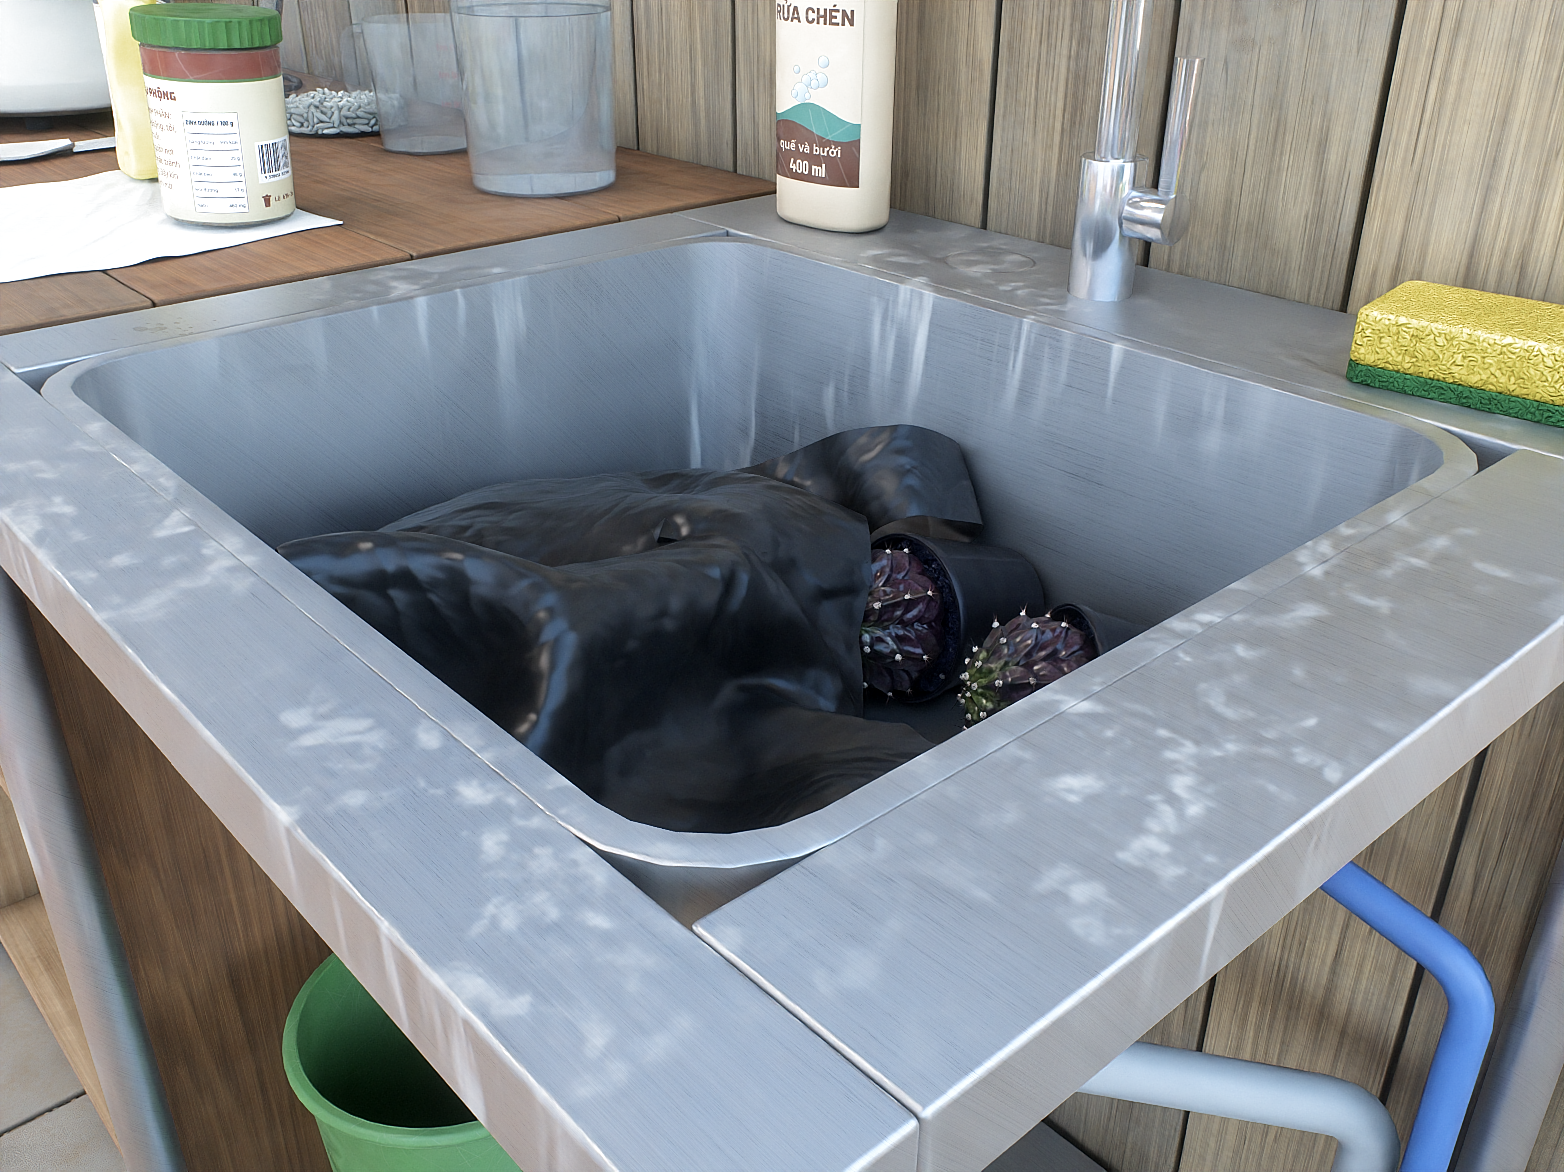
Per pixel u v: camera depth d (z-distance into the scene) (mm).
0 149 1111
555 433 838
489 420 805
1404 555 472
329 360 730
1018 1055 277
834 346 832
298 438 731
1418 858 804
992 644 646
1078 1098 1104
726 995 287
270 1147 1015
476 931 304
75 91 1194
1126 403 686
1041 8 820
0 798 1458
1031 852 329
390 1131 783
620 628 523
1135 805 345
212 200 865
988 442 760
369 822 338
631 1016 282
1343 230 724
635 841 332
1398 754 369
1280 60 721
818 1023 280
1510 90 643
